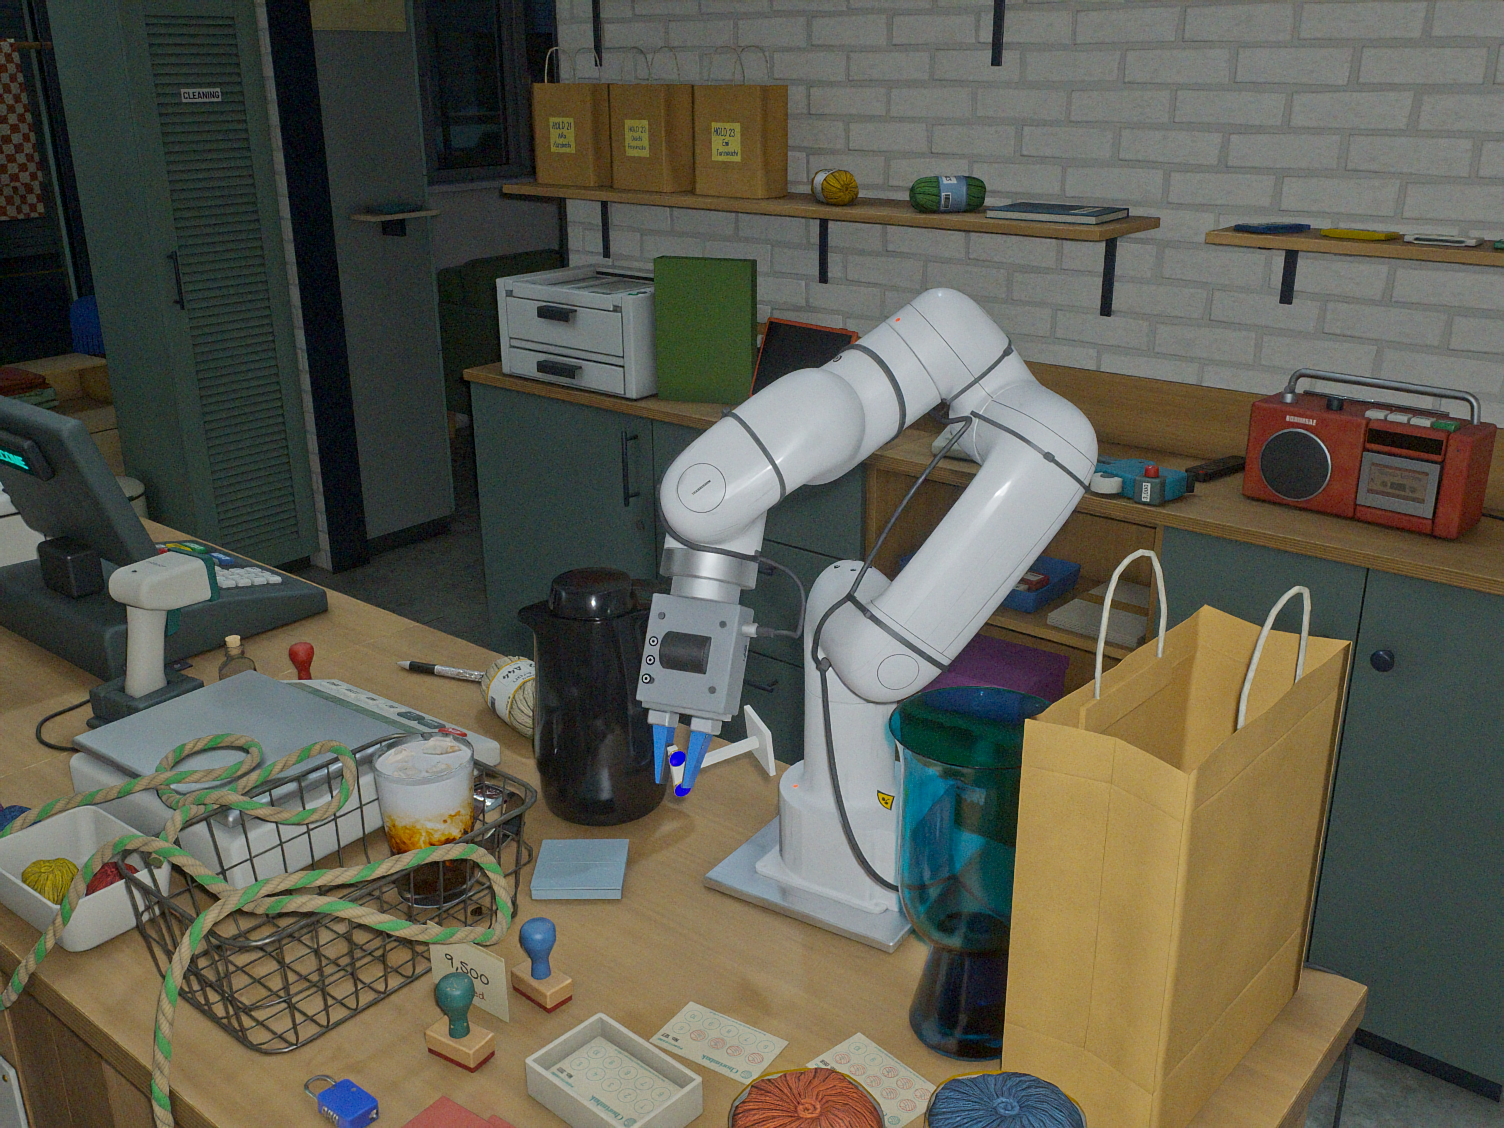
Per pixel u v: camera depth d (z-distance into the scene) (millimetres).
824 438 1036
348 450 4515
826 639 1106
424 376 4748
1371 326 2308
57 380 4739
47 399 4314
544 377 3136
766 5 2903
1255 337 2439
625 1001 1088
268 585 1823
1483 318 2199
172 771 1219
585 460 3132
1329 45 2237
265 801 1211
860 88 2812
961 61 2653
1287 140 2314
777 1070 1013
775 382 1057
